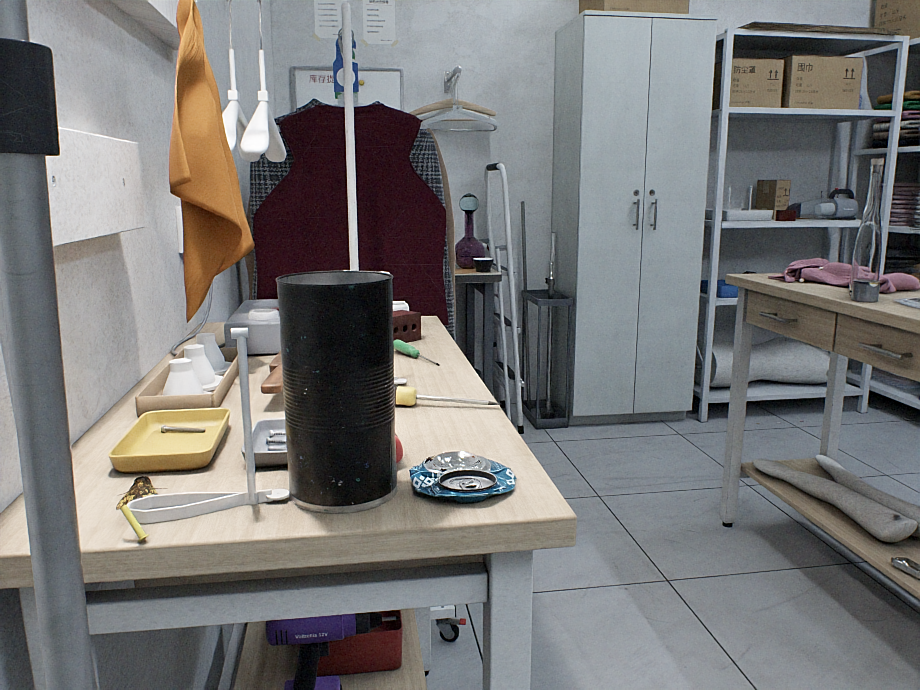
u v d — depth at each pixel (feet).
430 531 1.992
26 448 1.075
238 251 3.380
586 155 10.406
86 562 1.866
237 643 4.915
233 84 4.080
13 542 1.896
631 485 9.158
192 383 3.034
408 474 2.349
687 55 10.317
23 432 1.069
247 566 1.934
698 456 10.123
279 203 6.045
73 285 2.708
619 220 10.683
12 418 2.180
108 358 3.075
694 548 7.554
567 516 2.050
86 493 2.203
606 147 10.425
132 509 2.011
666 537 7.797
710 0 11.657
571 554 7.450
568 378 11.174
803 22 11.959
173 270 4.279
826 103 10.910
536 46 11.409
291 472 2.120
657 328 11.134
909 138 11.659
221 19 6.279
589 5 10.737
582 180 10.475
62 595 1.132
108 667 2.917
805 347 12.081
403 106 11.254
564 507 2.103
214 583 2.132
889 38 10.704
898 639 5.990
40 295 1.039
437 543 2.003
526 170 11.800
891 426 11.321
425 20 11.083
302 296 1.948
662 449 10.400
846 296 6.055
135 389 3.340
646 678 5.554
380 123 6.030
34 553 1.114
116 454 2.389
